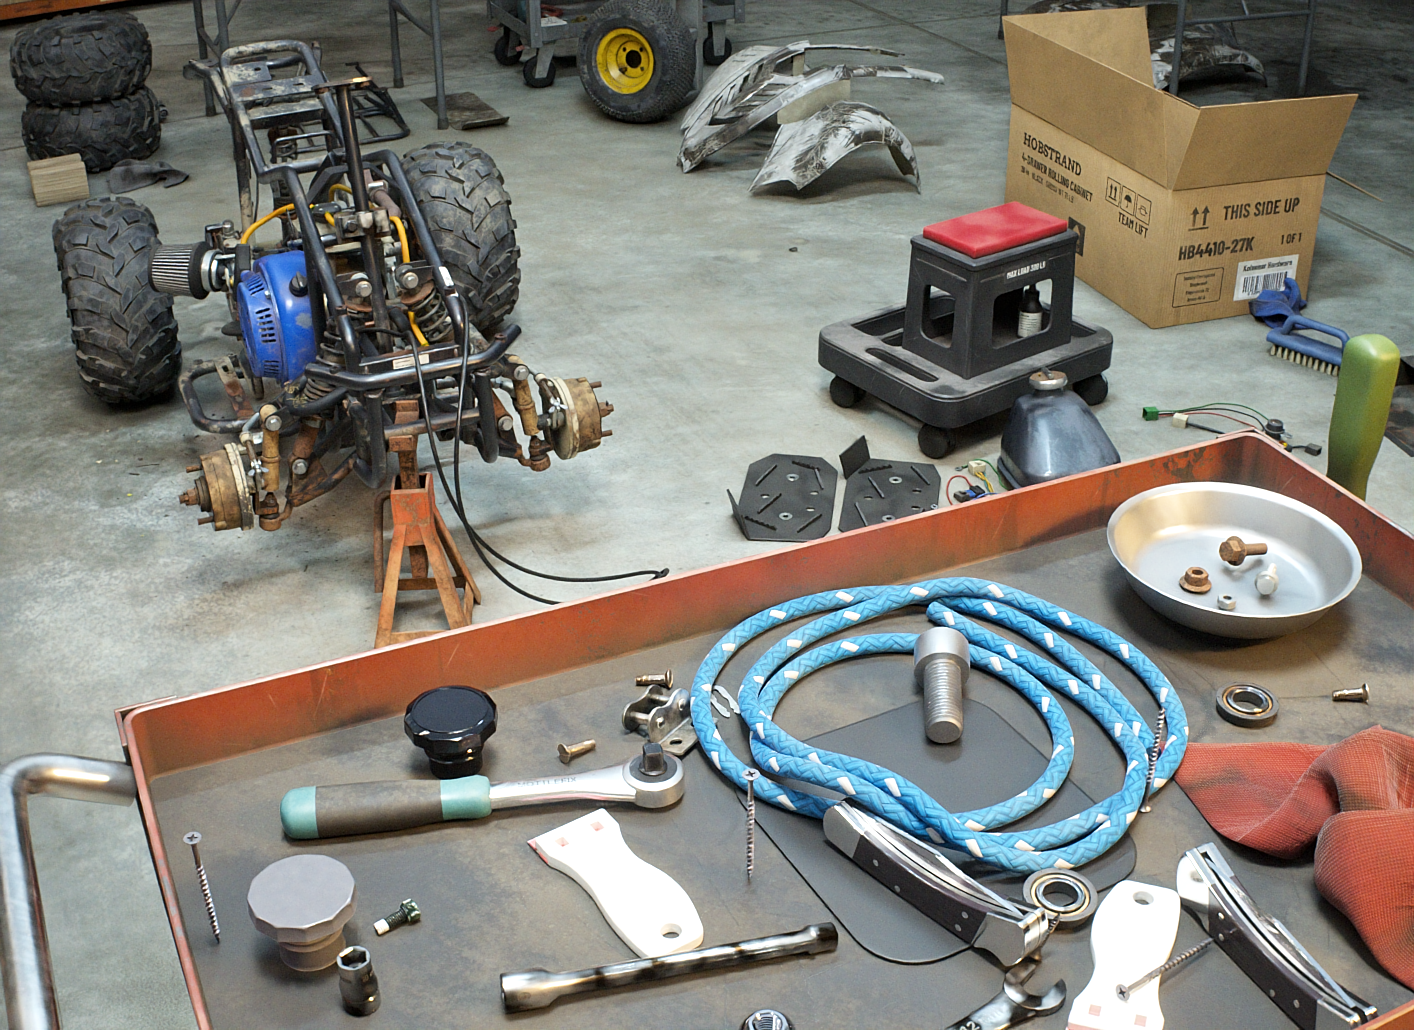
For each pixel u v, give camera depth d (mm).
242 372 2774
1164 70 4697
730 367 3157
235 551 2584
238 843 782
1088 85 3309
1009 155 3731
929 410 2759
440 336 2342
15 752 2136
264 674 2296
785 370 3144
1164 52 4729
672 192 4034
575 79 4950
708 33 5039
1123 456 2840
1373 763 746
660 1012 690
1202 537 996
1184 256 3248
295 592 2480
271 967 711
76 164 4057
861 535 952
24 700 2238
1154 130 3126
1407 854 706
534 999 683
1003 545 1006
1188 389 3071
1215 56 4721
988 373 2806
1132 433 2915
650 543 2599
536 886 758
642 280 3540
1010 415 2759
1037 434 2655
